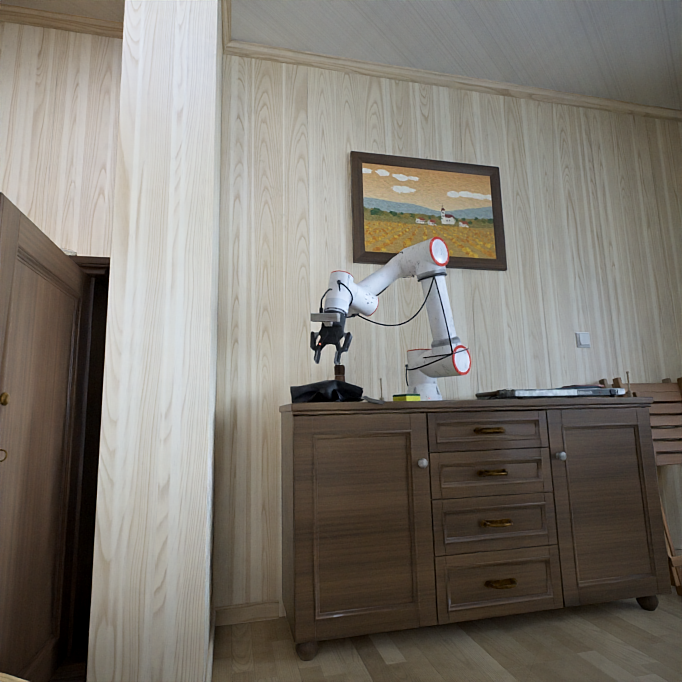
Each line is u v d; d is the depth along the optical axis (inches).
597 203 101.74
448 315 70.58
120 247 53.80
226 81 86.40
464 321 89.73
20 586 40.91
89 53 81.36
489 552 66.06
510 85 99.60
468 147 96.36
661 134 109.36
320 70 91.30
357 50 89.58
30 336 42.30
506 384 89.63
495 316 91.45
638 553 71.81
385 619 61.34
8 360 38.27
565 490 70.33
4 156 75.47
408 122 94.01
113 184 78.72
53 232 75.33
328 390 68.59
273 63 89.20
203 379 53.57
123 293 53.07
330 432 63.62
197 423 52.66
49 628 47.48
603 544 70.69
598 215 101.27
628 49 90.98
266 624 71.26
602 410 74.07
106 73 81.48
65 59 80.24
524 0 79.57
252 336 79.98
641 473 73.95
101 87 80.89
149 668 47.82
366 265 86.92
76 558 53.06
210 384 56.25
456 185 93.28
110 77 81.53
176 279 54.67
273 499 76.51
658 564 71.94
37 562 44.39
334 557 61.42
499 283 92.86
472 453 67.86
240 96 86.56
